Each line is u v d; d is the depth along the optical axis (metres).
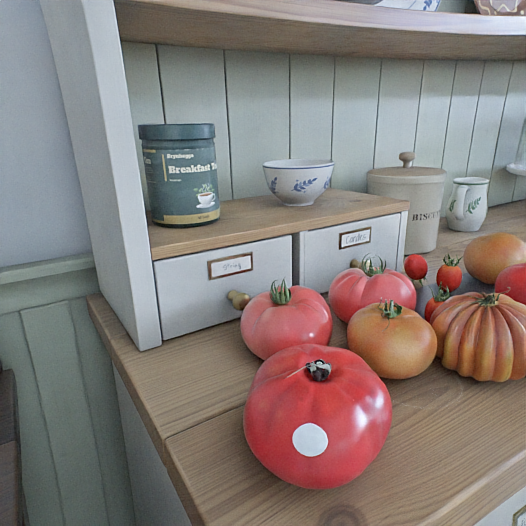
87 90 0.386
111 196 0.398
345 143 0.750
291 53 0.643
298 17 0.432
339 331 0.466
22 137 0.535
